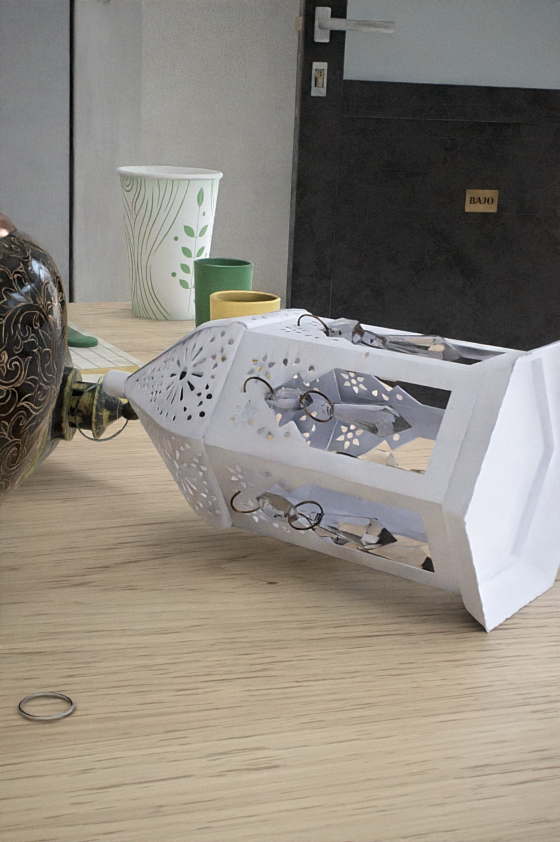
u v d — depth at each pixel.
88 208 3.366
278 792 0.346
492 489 0.474
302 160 2.588
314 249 2.641
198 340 0.506
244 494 0.494
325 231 2.637
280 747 0.369
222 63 2.832
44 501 0.567
